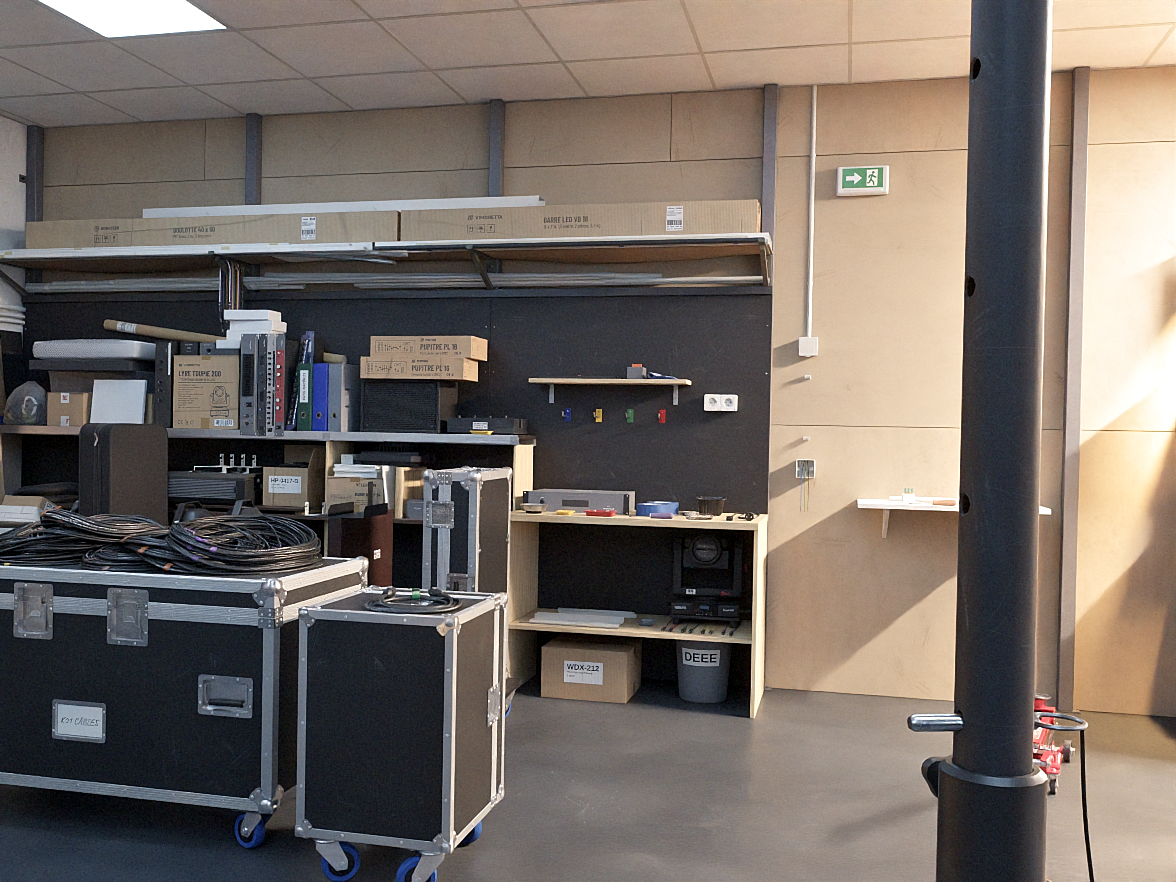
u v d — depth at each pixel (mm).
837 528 4929
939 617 4829
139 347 5383
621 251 4917
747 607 4864
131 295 5671
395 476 5125
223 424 5243
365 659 2683
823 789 3570
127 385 5405
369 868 2853
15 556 3148
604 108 5164
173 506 5455
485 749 2890
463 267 5337
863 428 4898
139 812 3233
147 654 2969
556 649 4727
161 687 2960
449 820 2634
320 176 5512
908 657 4861
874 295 4881
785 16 4140
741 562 4777
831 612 4938
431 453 5222
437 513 3964
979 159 497
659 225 4838
